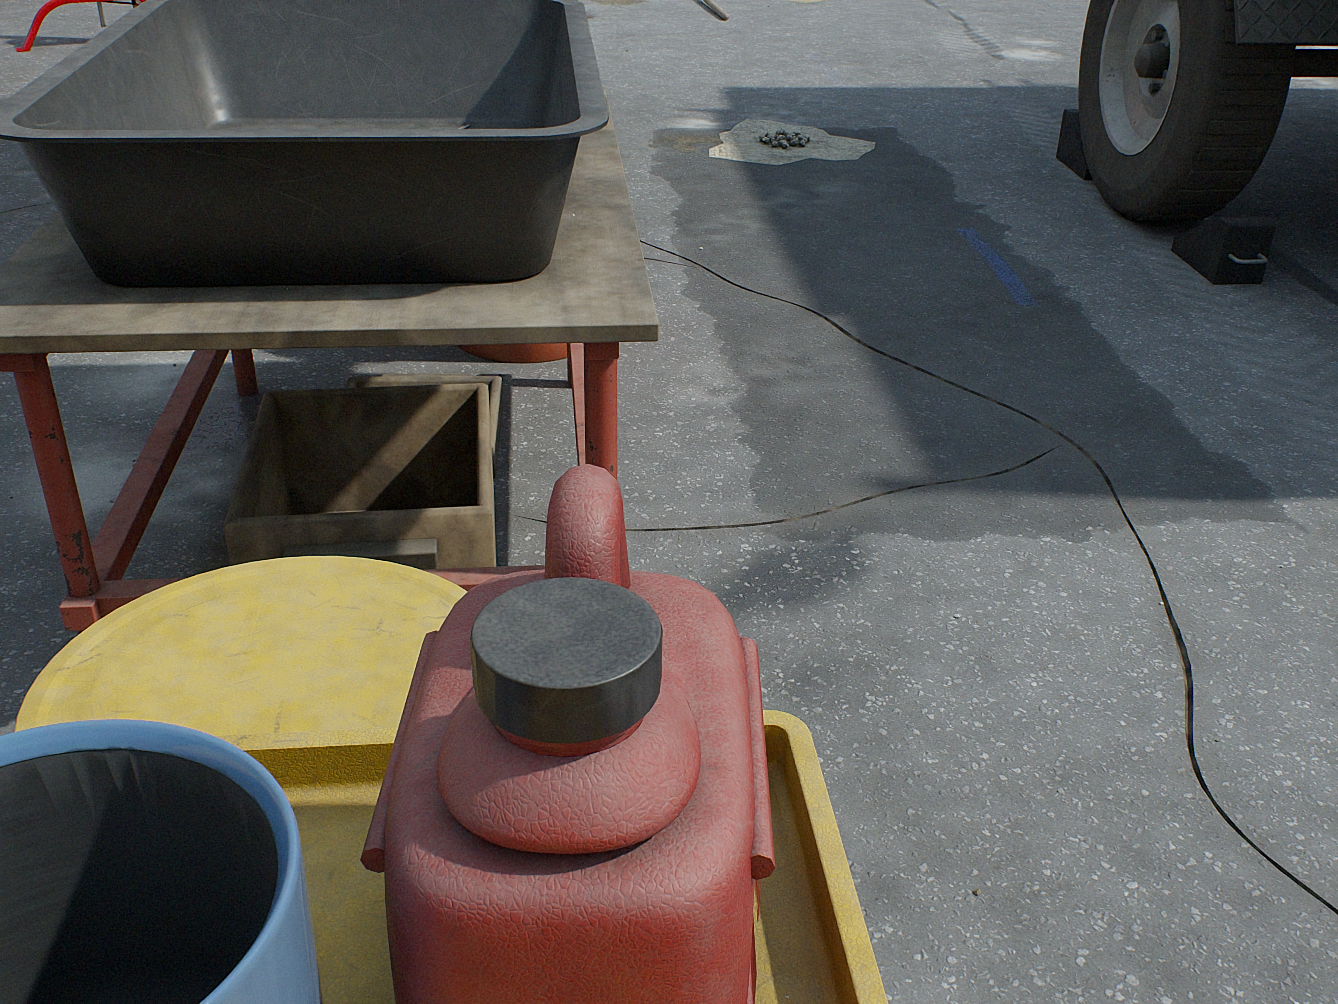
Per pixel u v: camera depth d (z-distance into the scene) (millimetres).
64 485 1265
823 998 572
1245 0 2363
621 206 1484
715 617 549
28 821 474
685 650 524
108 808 482
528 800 417
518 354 2216
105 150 1139
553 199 1229
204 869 492
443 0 1718
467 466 1754
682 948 429
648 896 422
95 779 475
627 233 1404
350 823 656
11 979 497
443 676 509
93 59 1373
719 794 457
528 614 436
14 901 485
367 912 607
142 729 468
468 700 466
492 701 417
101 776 474
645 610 438
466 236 1230
